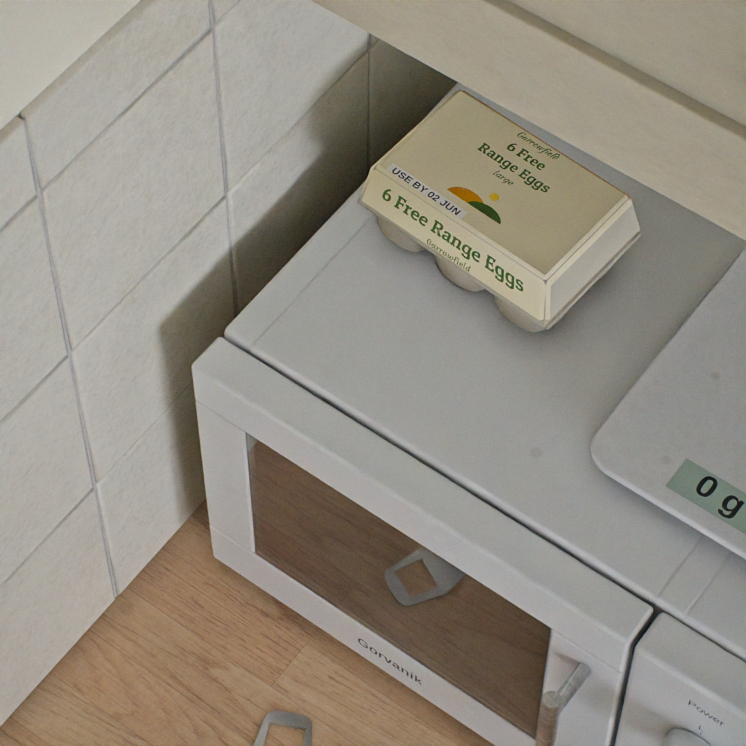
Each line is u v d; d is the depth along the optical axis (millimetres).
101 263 1332
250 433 1428
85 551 1522
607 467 1348
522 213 1392
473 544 1342
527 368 1411
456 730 1552
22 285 1267
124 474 1512
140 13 1226
